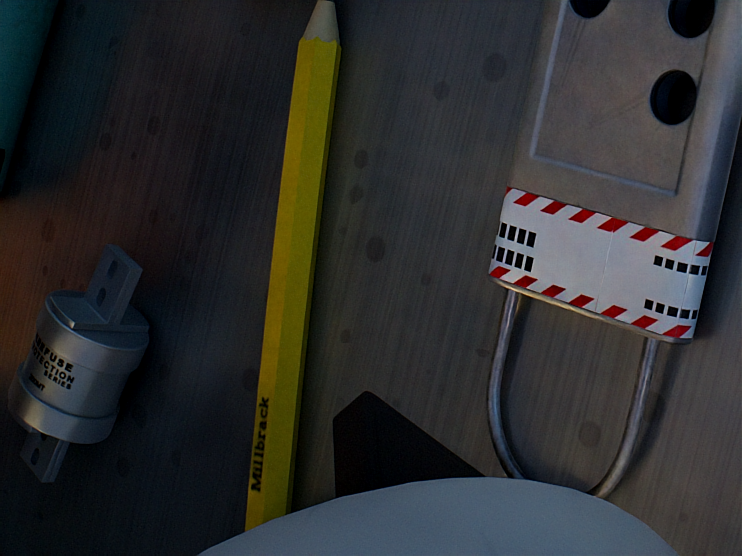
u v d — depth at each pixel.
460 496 0.090
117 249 0.322
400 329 0.290
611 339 0.264
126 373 0.317
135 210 0.343
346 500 0.091
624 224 0.255
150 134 0.346
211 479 0.310
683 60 0.254
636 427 0.250
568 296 0.259
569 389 0.266
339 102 0.314
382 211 0.300
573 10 0.271
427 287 0.289
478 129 0.291
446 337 0.284
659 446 0.253
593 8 0.283
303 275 0.300
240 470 0.305
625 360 0.261
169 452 0.319
